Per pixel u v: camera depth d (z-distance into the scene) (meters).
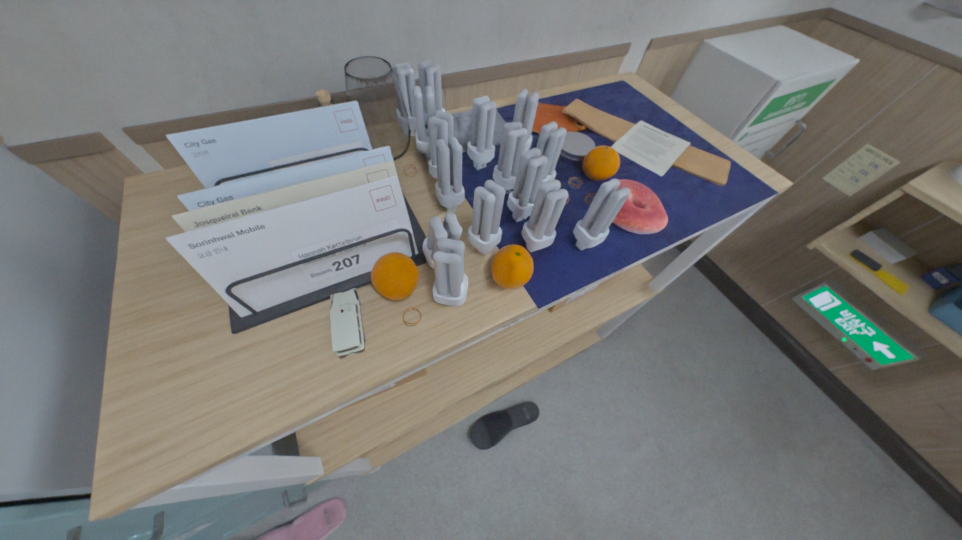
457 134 0.504
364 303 0.334
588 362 1.214
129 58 0.327
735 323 1.364
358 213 0.304
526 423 1.051
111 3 0.295
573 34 0.553
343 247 0.296
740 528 0.964
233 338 0.303
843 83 0.898
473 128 0.415
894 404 1.053
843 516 1.004
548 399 1.126
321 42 0.392
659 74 0.745
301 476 0.478
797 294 1.185
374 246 0.333
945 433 0.972
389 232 0.310
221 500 0.477
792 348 1.266
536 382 1.156
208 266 0.267
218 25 0.339
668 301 1.399
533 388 1.143
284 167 0.352
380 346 0.310
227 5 0.331
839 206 0.997
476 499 0.950
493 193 0.316
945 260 0.852
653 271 1.485
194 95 0.374
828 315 1.089
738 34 0.759
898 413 1.052
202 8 0.324
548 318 0.757
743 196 0.483
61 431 0.281
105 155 0.377
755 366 1.261
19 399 0.261
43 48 0.297
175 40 0.333
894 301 0.803
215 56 0.357
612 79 0.663
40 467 0.257
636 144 0.529
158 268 0.337
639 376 1.200
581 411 1.113
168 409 0.266
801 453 1.096
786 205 1.116
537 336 0.729
